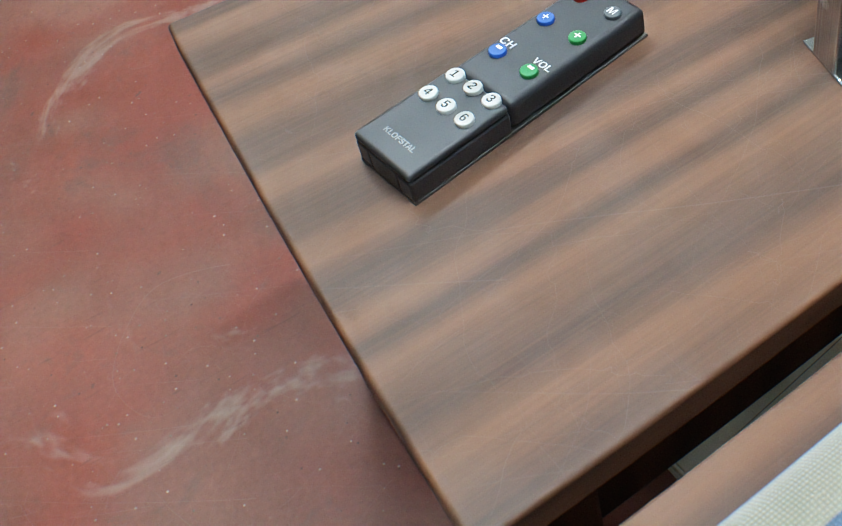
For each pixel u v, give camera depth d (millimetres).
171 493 767
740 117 501
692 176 471
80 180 1055
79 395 840
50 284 941
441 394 384
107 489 769
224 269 951
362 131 476
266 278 941
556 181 473
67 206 1024
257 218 1003
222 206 1018
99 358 872
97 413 826
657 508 324
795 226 444
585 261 434
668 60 539
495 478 355
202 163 1070
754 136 490
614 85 525
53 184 1051
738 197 459
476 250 441
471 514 344
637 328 405
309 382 848
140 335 891
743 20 564
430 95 491
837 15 496
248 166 489
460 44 559
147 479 777
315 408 828
